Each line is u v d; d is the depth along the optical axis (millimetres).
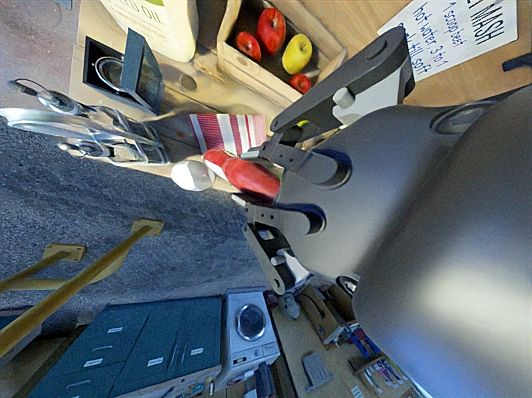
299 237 56
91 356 1117
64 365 1038
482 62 282
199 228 1459
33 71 327
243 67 309
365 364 2023
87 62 245
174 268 1582
